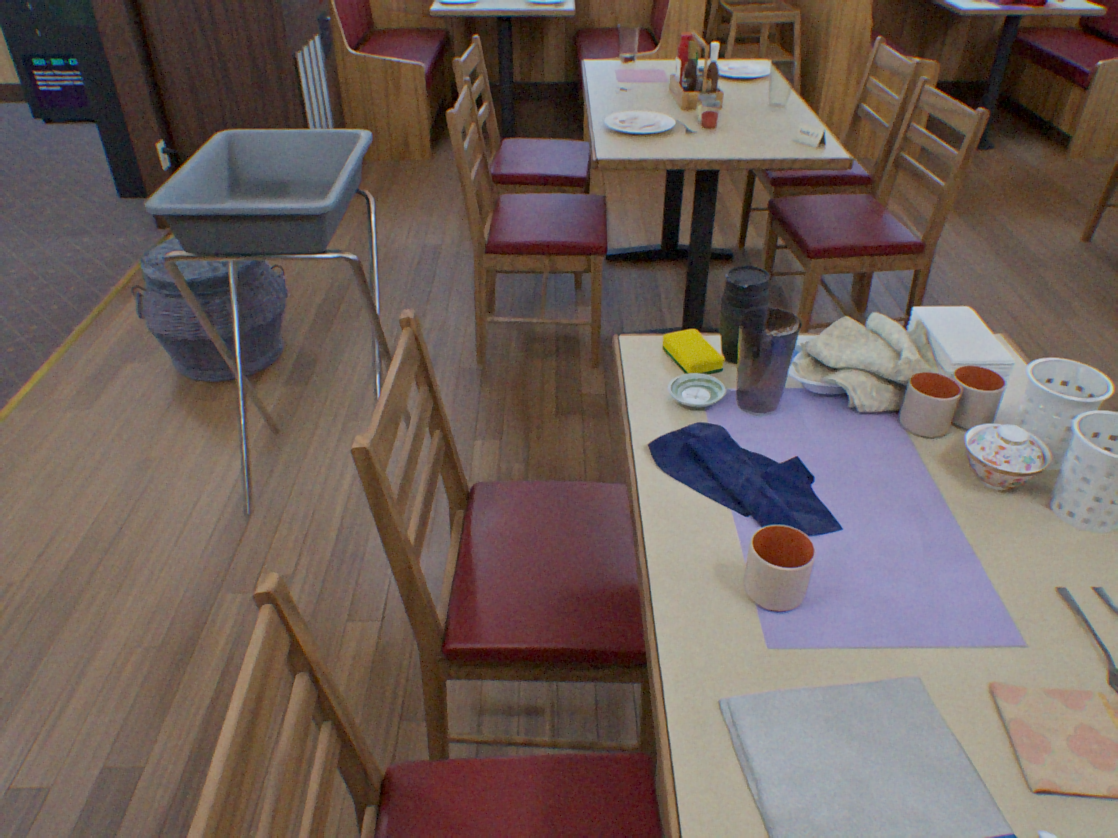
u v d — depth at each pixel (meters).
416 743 1.773
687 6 4.288
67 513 2.351
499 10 4.303
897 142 2.932
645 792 1.195
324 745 1.073
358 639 1.995
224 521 2.325
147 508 2.368
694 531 1.193
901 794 0.869
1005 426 1.247
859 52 4.423
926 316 1.538
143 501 2.392
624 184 4.412
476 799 1.181
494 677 1.461
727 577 1.122
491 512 1.667
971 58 5.544
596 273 2.756
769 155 2.487
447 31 5.347
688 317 3.003
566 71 5.564
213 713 1.832
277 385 2.873
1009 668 1.003
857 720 0.938
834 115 4.608
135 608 2.072
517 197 3.015
